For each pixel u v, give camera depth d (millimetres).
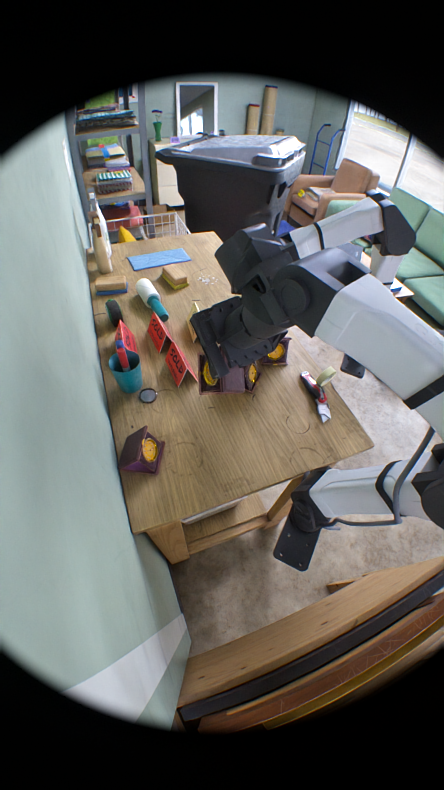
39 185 430
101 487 410
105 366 790
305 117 3384
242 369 542
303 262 254
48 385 289
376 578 812
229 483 616
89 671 171
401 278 2185
